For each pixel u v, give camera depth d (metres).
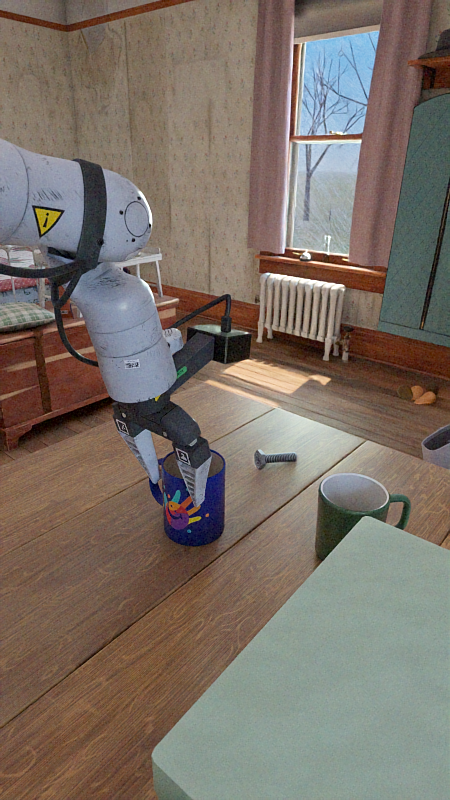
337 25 3.007
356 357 3.541
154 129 4.153
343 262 3.462
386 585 0.436
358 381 3.141
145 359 0.487
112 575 0.598
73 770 0.405
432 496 0.754
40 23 4.265
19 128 4.387
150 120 4.152
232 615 0.548
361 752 0.311
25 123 4.413
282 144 3.328
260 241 3.672
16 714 0.446
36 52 4.318
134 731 0.434
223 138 3.745
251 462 0.833
